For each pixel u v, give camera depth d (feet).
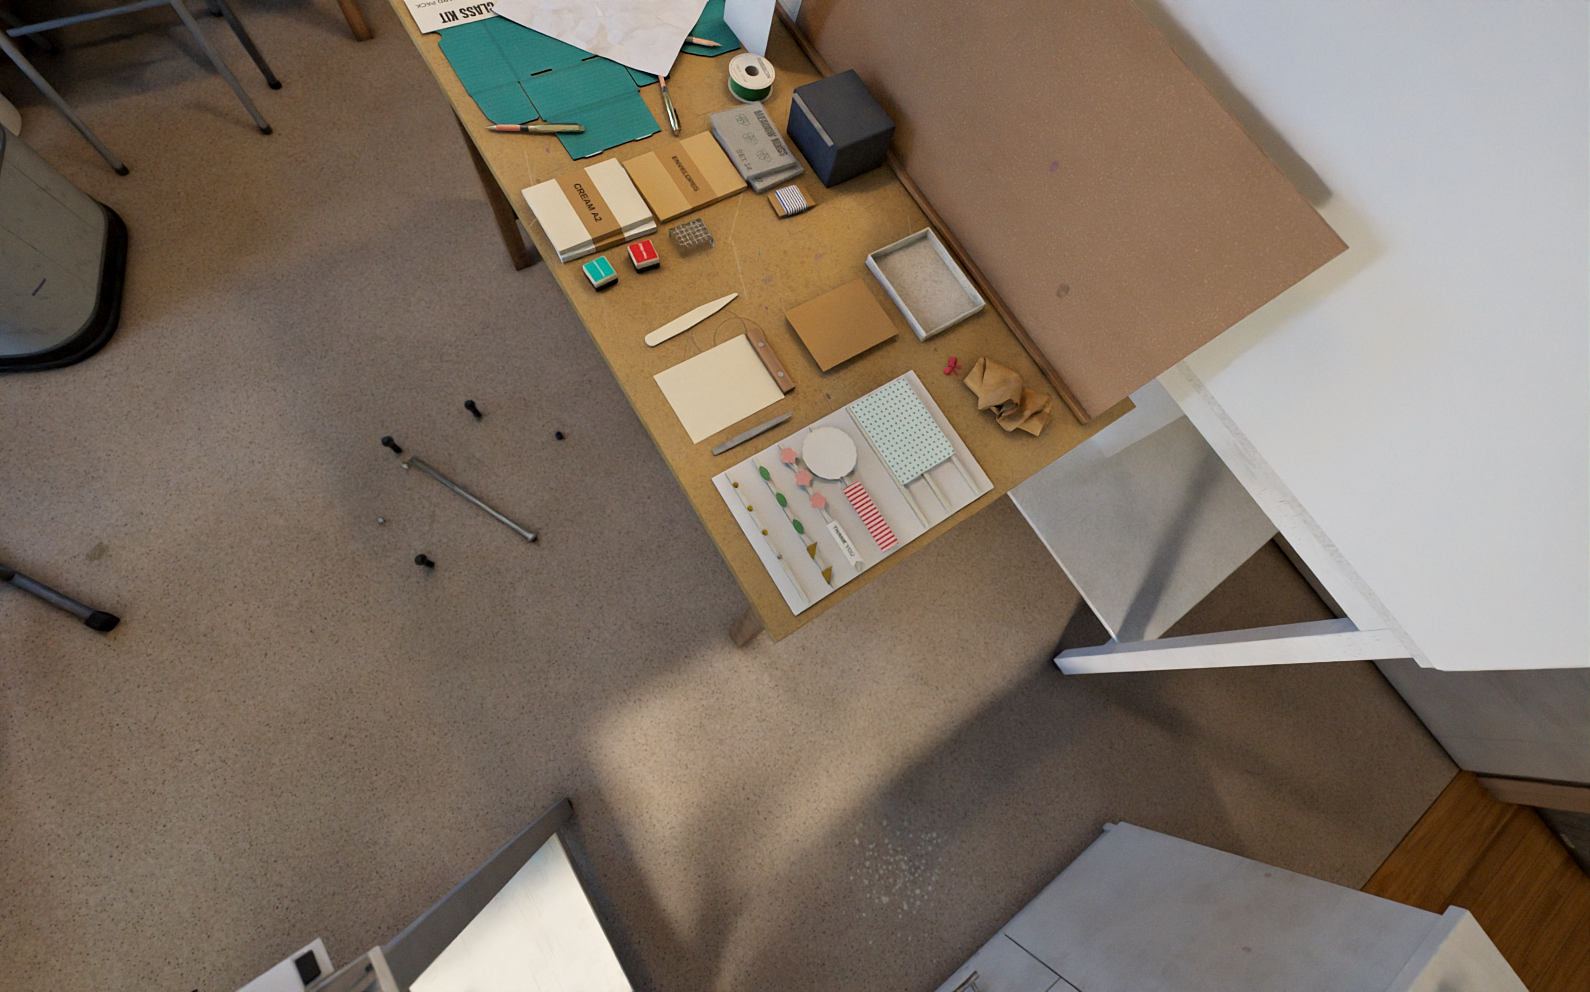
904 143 3.085
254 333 4.995
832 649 5.030
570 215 2.702
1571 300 1.787
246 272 5.131
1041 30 2.391
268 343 4.990
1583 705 4.618
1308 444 2.595
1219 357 2.727
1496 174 1.787
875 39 2.977
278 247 5.240
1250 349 2.601
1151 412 4.511
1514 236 1.818
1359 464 2.469
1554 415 1.934
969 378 2.815
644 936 4.240
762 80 3.091
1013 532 5.615
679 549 5.060
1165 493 5.091
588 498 5.057
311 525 4.648
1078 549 4.804
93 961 3.734
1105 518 4.926
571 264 2.706
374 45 5.998
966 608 5.326
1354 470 2.495
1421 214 1.961
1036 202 2.679
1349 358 2.318
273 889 3.978
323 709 4.315
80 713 4.078
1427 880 5.297
